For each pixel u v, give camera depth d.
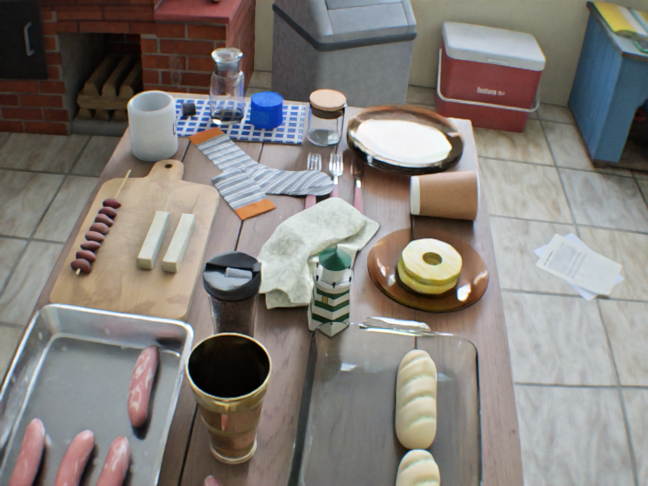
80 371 0.868
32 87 2.528
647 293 2.157
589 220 2.451
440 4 2.883
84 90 2.592
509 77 2.718
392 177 1.253
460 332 0.971
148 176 1.184
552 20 2.863
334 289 0.892
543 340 1.979
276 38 2.284
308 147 1.312
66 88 2.552
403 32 2.098
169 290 0.976
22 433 0.780
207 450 0.797
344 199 1.194
